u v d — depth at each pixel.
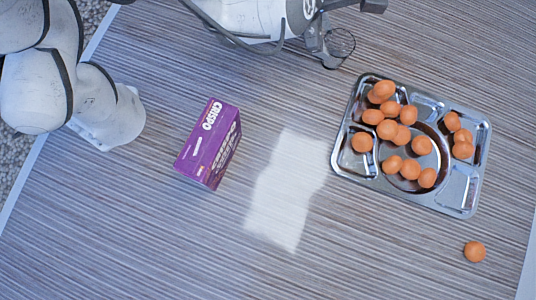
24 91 0.443
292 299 0.742
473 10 0.931
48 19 0.404
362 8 0.593
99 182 0.796
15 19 0.345
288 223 0.781
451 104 0.833
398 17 0.917
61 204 0.782
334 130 0.836
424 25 0.913
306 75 0.870
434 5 0.930
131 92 0.804
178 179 0.801
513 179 0.814
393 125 0.773
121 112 0.726
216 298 0.740
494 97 0.866
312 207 0.791
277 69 0.872
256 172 0.808
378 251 0.769
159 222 0.777
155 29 0.895
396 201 0.797
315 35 0.659
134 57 0.874
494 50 0.901
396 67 0.880
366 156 0.818
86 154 0.812
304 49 0.887
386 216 0.788
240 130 0.754
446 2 0.934
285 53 0.884
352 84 0.866
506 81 0.879
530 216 0.792
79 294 0.734
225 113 0.619
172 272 0.751
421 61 0.886
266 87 0.860
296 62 0.878
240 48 0.885
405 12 0.921
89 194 0.789
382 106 0.810
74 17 0.518
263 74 0.869
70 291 0.735
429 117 0.846
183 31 0.894
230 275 0.752
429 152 0.792
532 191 0.807
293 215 0.786
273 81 0.864
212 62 0.874
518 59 0.897
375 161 0.795
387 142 0.830
